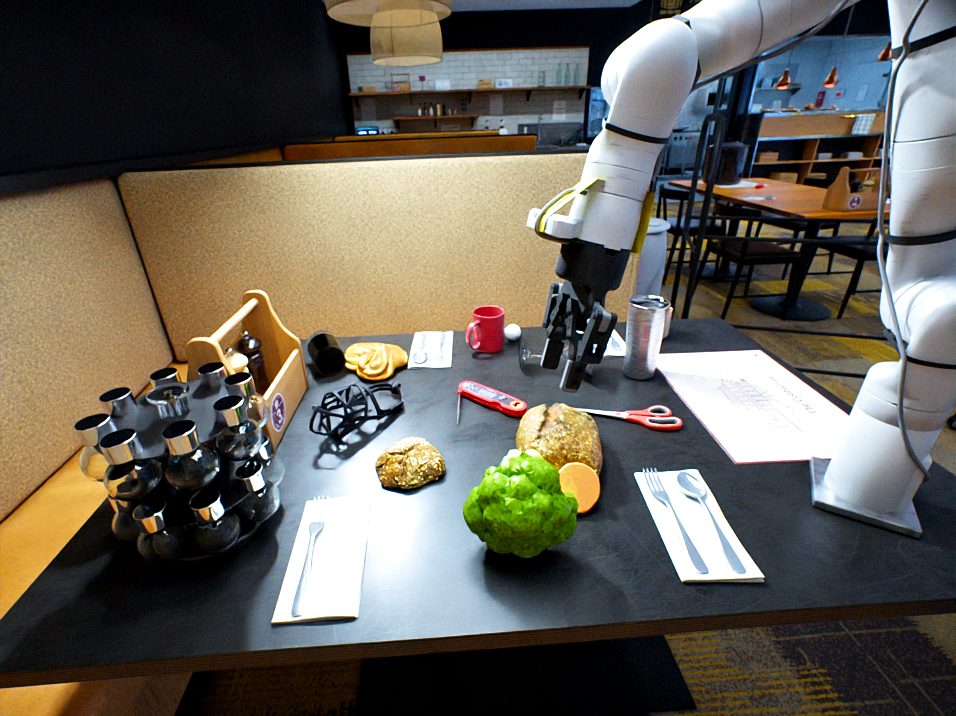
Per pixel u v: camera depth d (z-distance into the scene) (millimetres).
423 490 767
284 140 3333
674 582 601
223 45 2729
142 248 1655
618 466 804
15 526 1128
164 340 1816
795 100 10975
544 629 551
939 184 507
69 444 1330
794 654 1231
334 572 625
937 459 1891
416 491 765
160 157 1787
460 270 1764
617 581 605
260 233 1659
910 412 607
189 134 2290
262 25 3403
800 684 1167
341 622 566
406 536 682
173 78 2172
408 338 1302
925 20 480
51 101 1466
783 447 832
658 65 415
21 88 1362
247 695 1179
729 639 1270
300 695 1175
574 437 756
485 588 602
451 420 943
